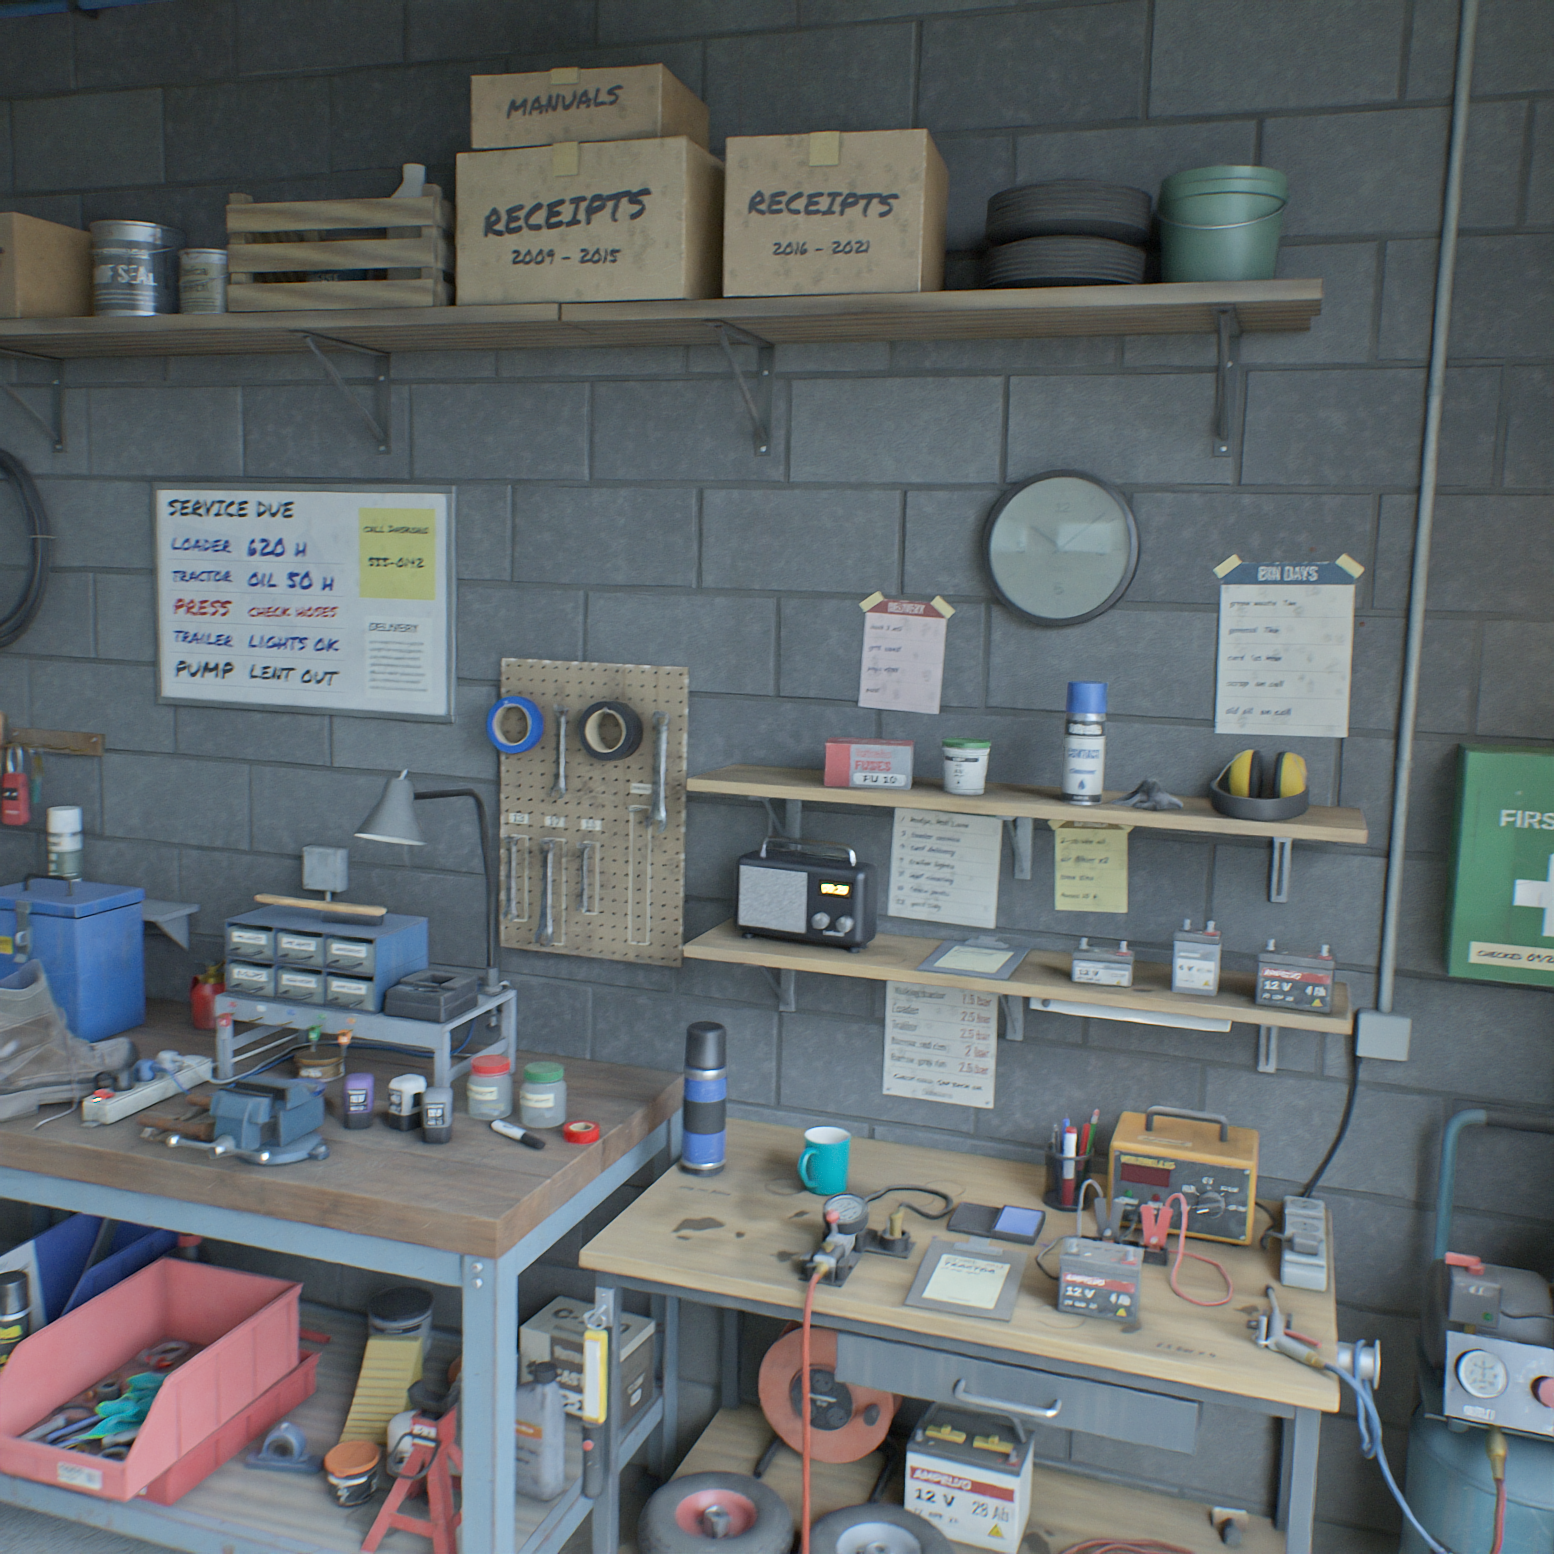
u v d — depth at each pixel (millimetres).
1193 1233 2463
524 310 2607
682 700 2892
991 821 2744
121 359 3252
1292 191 2469
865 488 2760
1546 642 2423
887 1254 2385
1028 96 2586
